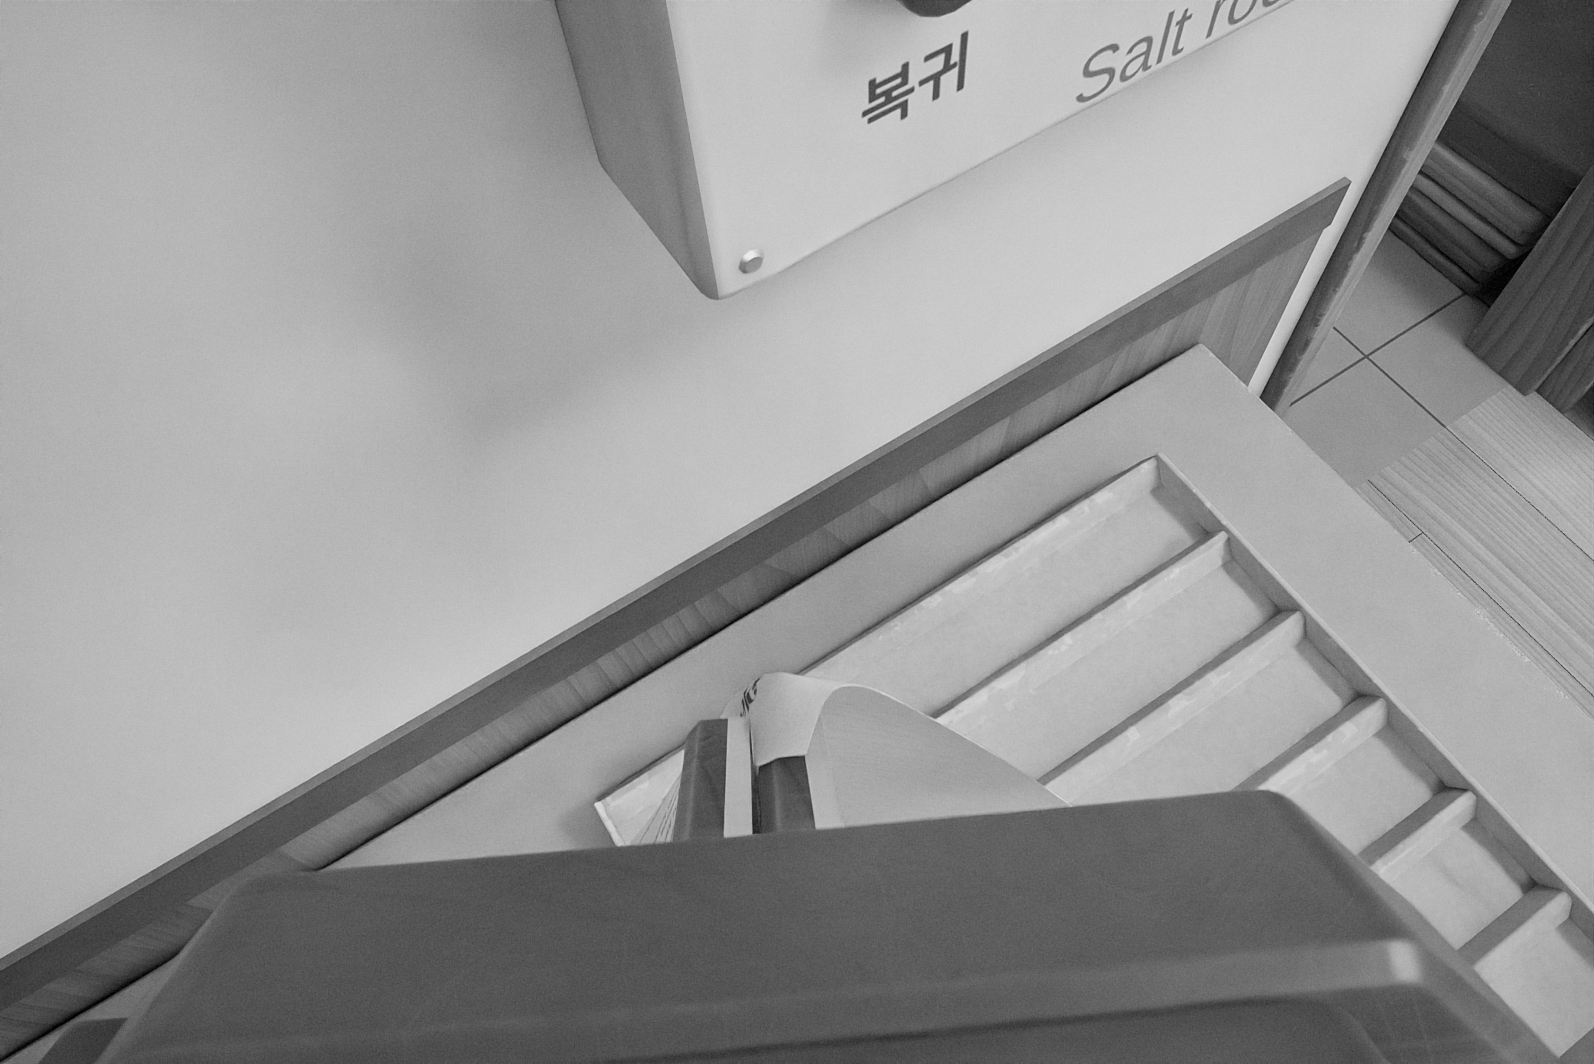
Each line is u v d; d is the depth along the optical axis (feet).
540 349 1.092
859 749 0.834
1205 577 1.711
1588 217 4.254
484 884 0.308
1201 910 0.277
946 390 1.619
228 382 0.916
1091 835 0.313
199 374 0.895
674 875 0.307
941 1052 0.249
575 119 0.913
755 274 0.865
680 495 1.433
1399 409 4.937
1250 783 1.542
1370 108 1.696
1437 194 5.096
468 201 0.915
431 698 1.467
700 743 0.498
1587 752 1.592
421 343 1.002
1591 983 1.415
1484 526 4.650
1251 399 1.901
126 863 1.359
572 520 1.341
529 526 1.302
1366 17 1.487
